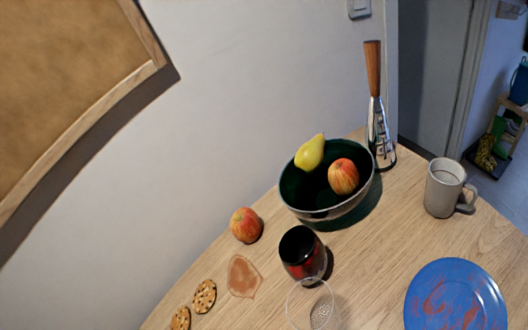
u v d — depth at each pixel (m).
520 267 0.372
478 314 0.339
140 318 0.413
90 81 0.127
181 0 0.162
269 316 0.380
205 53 0.247
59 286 0.199
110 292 0.310
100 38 0.110
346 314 0.369
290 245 0.379
